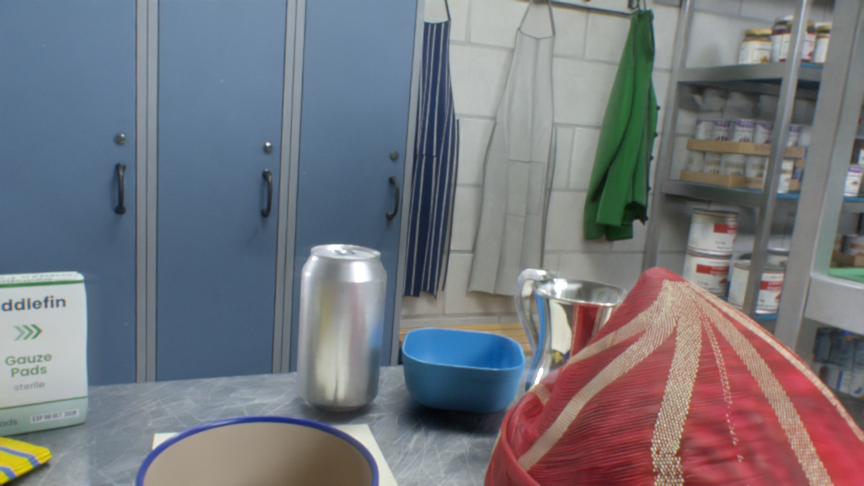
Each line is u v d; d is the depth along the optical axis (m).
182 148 1.518
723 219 2.473
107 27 1.414
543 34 2.315
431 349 0.625
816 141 0.727
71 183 1.448
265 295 1.658
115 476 0.422
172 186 1.526
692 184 2.447
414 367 0.539
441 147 2.224
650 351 0.294
